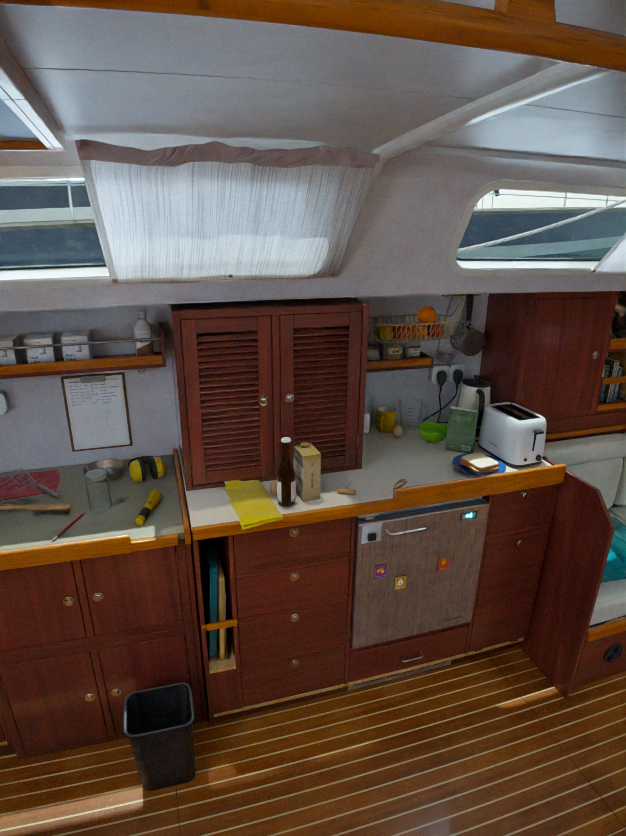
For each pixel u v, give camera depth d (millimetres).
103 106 917
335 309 1720
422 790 1699
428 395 2425
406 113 1009
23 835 1528
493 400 2375
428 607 1969
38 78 757
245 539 1653
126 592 1664
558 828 1567
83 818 1590
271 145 1276
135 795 1670
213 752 1827
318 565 1770
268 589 1744
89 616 1655
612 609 1953
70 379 1945
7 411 1923
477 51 685
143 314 1850
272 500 1737
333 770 1769
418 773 1757
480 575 2011
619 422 2449
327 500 1740
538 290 2001
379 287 1798
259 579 1720
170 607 1730
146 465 2062
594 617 1934
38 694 1700
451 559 1918
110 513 1722
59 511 1697
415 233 1660
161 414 2097
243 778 1738
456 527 1872
